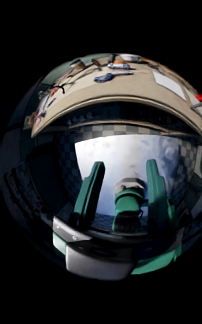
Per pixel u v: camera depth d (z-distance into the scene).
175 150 0.263
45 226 0.623
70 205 1.761
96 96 0.119
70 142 1.165
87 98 0.123
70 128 0.819
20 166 0.419
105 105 0.549
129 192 0.291
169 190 0.343
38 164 0.778
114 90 0.100
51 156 1.119
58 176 1.444
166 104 0.083
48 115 0.159
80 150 0.389
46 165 1.002
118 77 0.067
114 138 0.328
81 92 0.111
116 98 0.130
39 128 0.206
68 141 1.168
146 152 0.315
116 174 0.388
